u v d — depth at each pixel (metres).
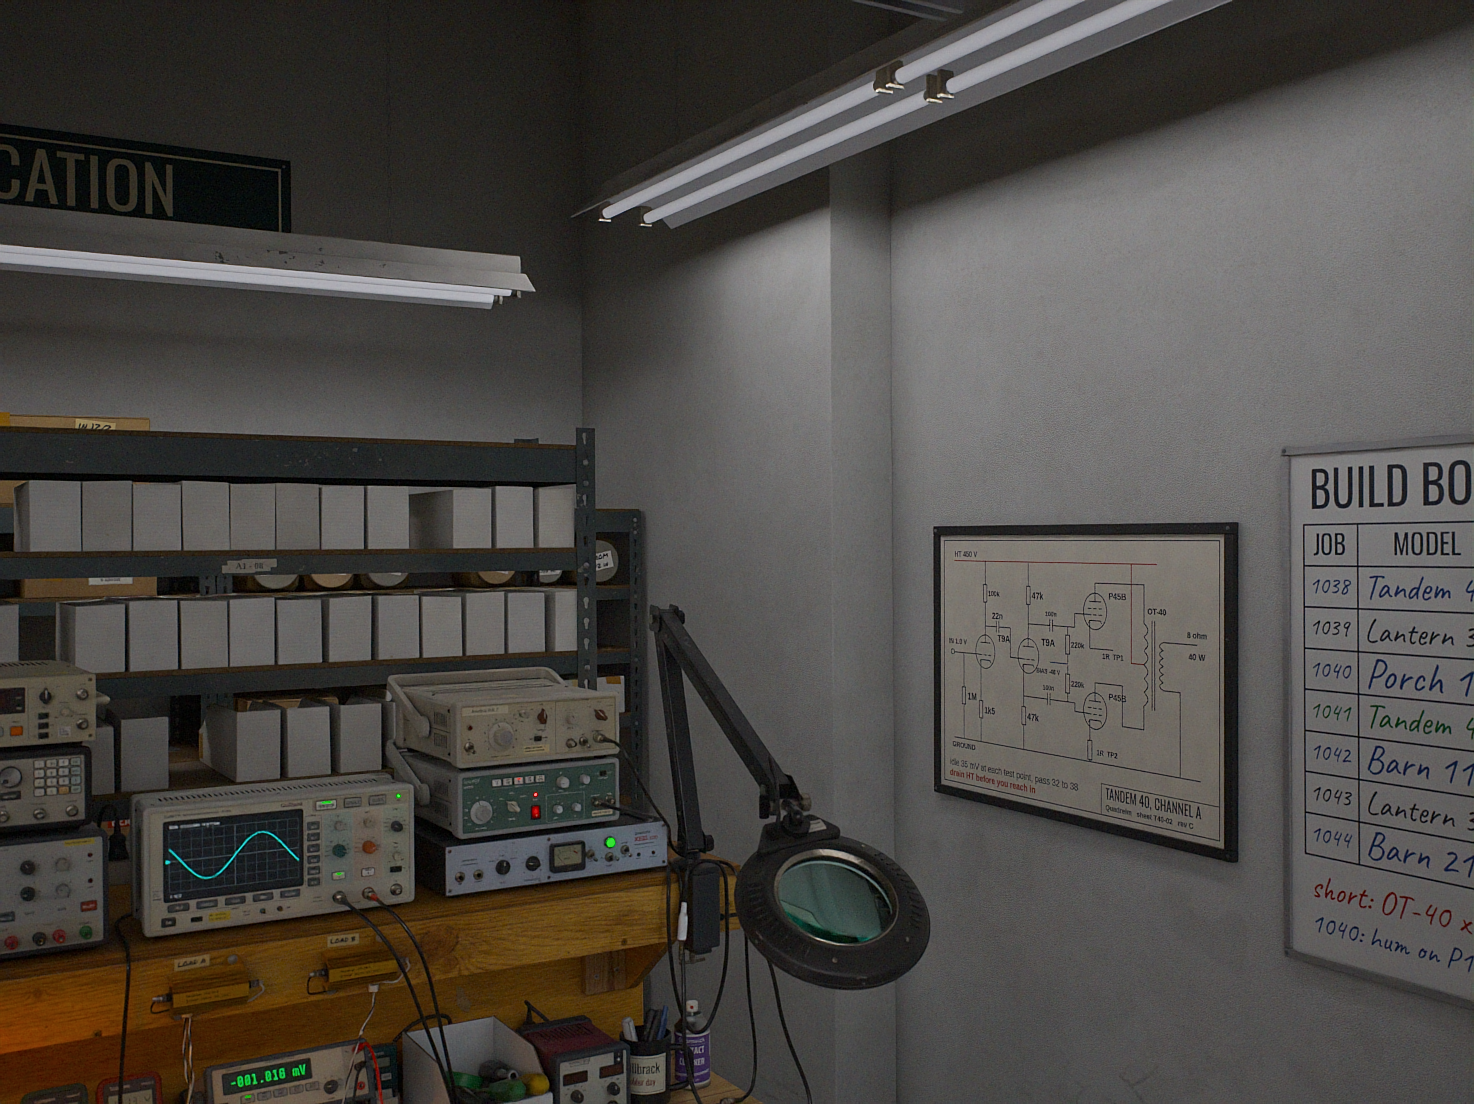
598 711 2.128
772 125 2.974
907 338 3.511
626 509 4.267
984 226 3.263
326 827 1.928
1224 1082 2.698
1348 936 2.455
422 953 1.882
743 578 3.831
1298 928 2.542
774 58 3.676
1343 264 2.463
